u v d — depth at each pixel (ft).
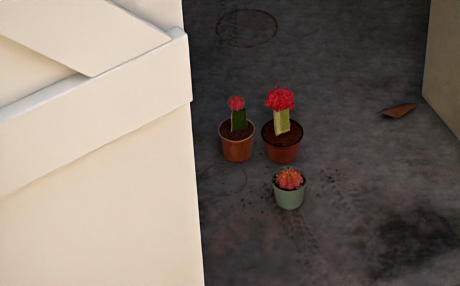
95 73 4.565
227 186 9.174
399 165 9.275
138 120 4.853
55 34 4.333
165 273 5.682
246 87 10.052
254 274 8.498
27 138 4.523
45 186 4.842
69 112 4.585
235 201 9.049
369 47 10.391
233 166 9.338
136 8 4.610
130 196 5.208
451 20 8.996
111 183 5.082
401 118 9.683
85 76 4.579
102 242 5.263
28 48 4.385
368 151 9.407
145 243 5.458
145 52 4.674
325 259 8.579
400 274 8.449
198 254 5.765
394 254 8.591
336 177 9.202
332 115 9.743
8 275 5.000
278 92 9.031
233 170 9.304
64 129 4.619
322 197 9.046
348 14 10.760
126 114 4.789
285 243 8.709
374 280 8.416
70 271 5.236
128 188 5.170
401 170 9.233
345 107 9.811
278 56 10.348
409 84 9.997
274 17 10.771
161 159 5.200
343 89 9.983
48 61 4.480
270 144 9.158
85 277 5.324
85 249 5.217
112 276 5.441
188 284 5.851
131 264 5.479
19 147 4.524
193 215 5.568
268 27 10.664
